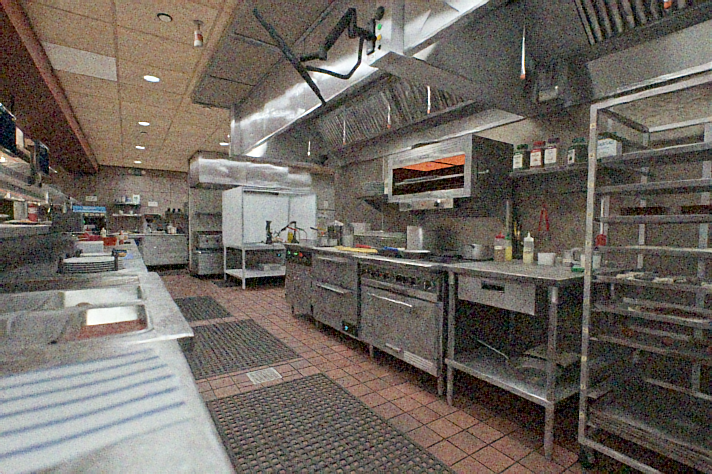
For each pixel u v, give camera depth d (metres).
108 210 8.571
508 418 2.079
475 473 1.610
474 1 1.333
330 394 2.349
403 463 1.670
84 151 5.841
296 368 2.777
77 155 6.188
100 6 2.311
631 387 1.861
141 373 0.547
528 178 2.428
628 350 1.821
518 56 2.185
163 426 0.405
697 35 1.764
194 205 7.769
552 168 2.192
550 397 1.689
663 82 1.943
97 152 7.014
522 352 2.357
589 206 1.581
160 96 3.919
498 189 2.554
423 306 2.353
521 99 2.247
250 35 2.570
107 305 1.009
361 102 3.532
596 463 1.648
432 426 1.987
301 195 7.463
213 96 3.793
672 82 1.916
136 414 0.429
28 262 2.102
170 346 0.674
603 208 2.143
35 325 0.797
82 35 2.667
